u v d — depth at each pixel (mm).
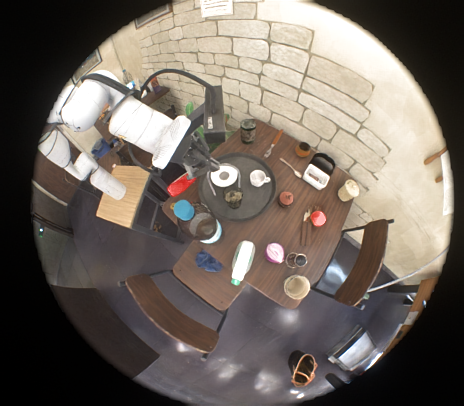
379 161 535
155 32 498
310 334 965
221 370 824
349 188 547
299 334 975
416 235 557
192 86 939
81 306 556
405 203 541
